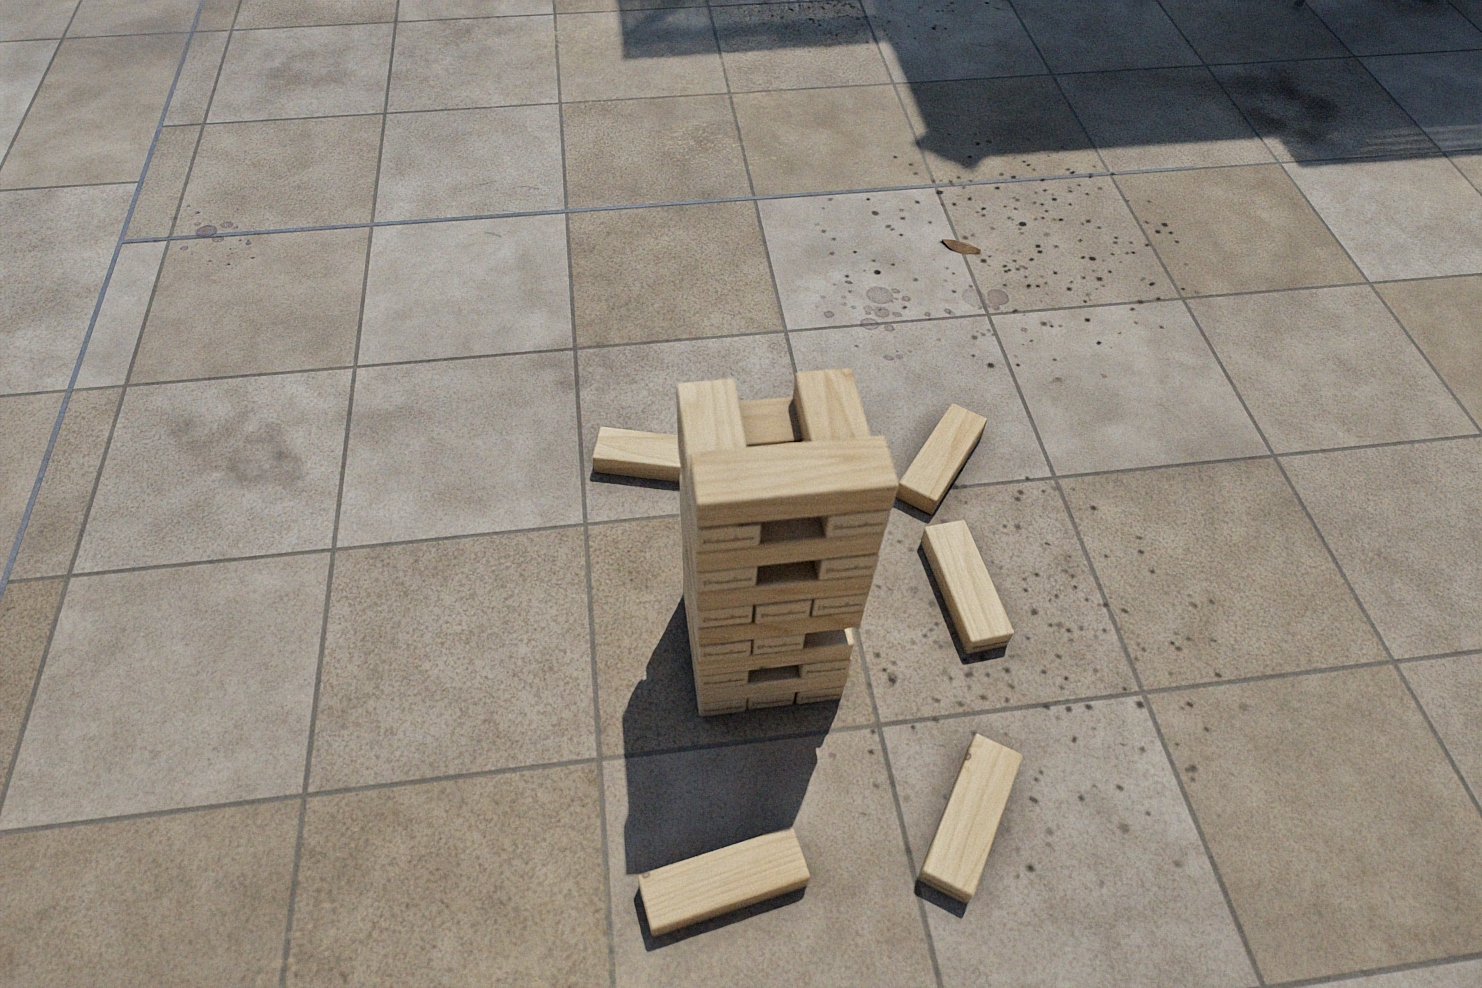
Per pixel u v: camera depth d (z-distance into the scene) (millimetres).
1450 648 1509
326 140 2201
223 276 1935
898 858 1307
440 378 1790
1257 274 2003
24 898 1255
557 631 1494
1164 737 1414
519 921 1251
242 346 1826
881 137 2251
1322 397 1809
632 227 2048
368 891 1268
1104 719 1429
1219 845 1326
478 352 1830
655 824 1326
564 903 1265
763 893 1238
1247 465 1711
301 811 1326
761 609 1180
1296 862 1315
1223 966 1237
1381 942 1258
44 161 2135
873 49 2469
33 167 2122
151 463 1663
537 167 2160
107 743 1376
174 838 1302
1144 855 1316
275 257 1971
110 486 1634
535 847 1305
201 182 2105
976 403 1782
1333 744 1414
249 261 1962
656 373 1808
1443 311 1951
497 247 2003
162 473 1652
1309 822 1347
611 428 1673
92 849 1292
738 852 1264
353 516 1609
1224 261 2025
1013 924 1261
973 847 1274
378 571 1549
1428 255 2049
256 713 1407
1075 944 1249
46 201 2057
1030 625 1517
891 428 1743
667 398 1773
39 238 1989
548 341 1850
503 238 2019
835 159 2199
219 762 1364
